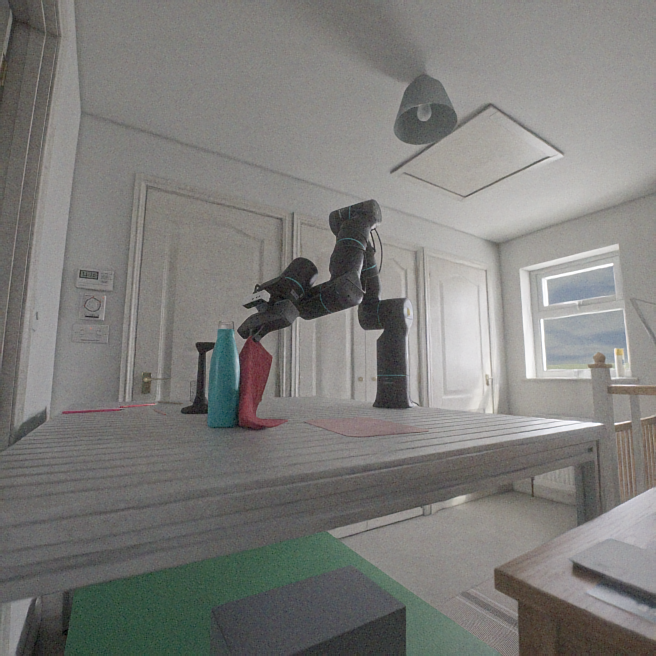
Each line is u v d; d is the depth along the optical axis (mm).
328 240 2431
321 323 2334
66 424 851
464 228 3145
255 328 984
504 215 2879
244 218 2127
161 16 1254
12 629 981
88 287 1650
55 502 331
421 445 622
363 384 2458
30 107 943
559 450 761
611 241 2685
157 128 1854
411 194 2556
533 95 1620
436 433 750
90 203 1710
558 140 1935
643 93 1581
